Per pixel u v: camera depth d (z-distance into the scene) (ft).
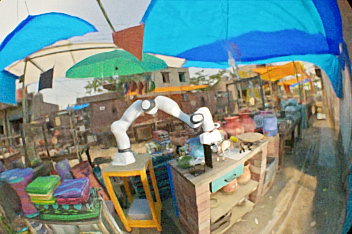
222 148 2.777
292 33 2.568
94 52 6.244
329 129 5.862
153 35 5.254
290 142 6.389
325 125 7.136
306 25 1.491
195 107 27.917
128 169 2.948
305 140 6.597
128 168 3.011
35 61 3.947
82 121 18.206
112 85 6.108
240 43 4.790
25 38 1.083
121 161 3.274
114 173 2.904
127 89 7.023
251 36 3.988
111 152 13.748
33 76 4.956
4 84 1.663
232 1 2.209
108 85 6.011
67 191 1.220
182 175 2.533
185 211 2.820
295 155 5.428
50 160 3.660
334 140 3.974
